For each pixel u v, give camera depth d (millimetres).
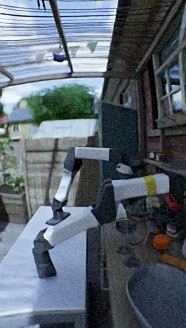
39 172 2435
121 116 2312
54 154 2398
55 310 376
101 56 1708
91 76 2037
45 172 2434
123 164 757
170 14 1037
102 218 496
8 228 2371
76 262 587
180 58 1165
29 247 668
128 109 2294
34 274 495
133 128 2335
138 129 2177
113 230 905
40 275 483
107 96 5403
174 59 1293
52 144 2379
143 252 666
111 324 897
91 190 2464
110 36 1284
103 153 794
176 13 995
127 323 365
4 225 2452
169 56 1326
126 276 520
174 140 1323
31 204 2505
